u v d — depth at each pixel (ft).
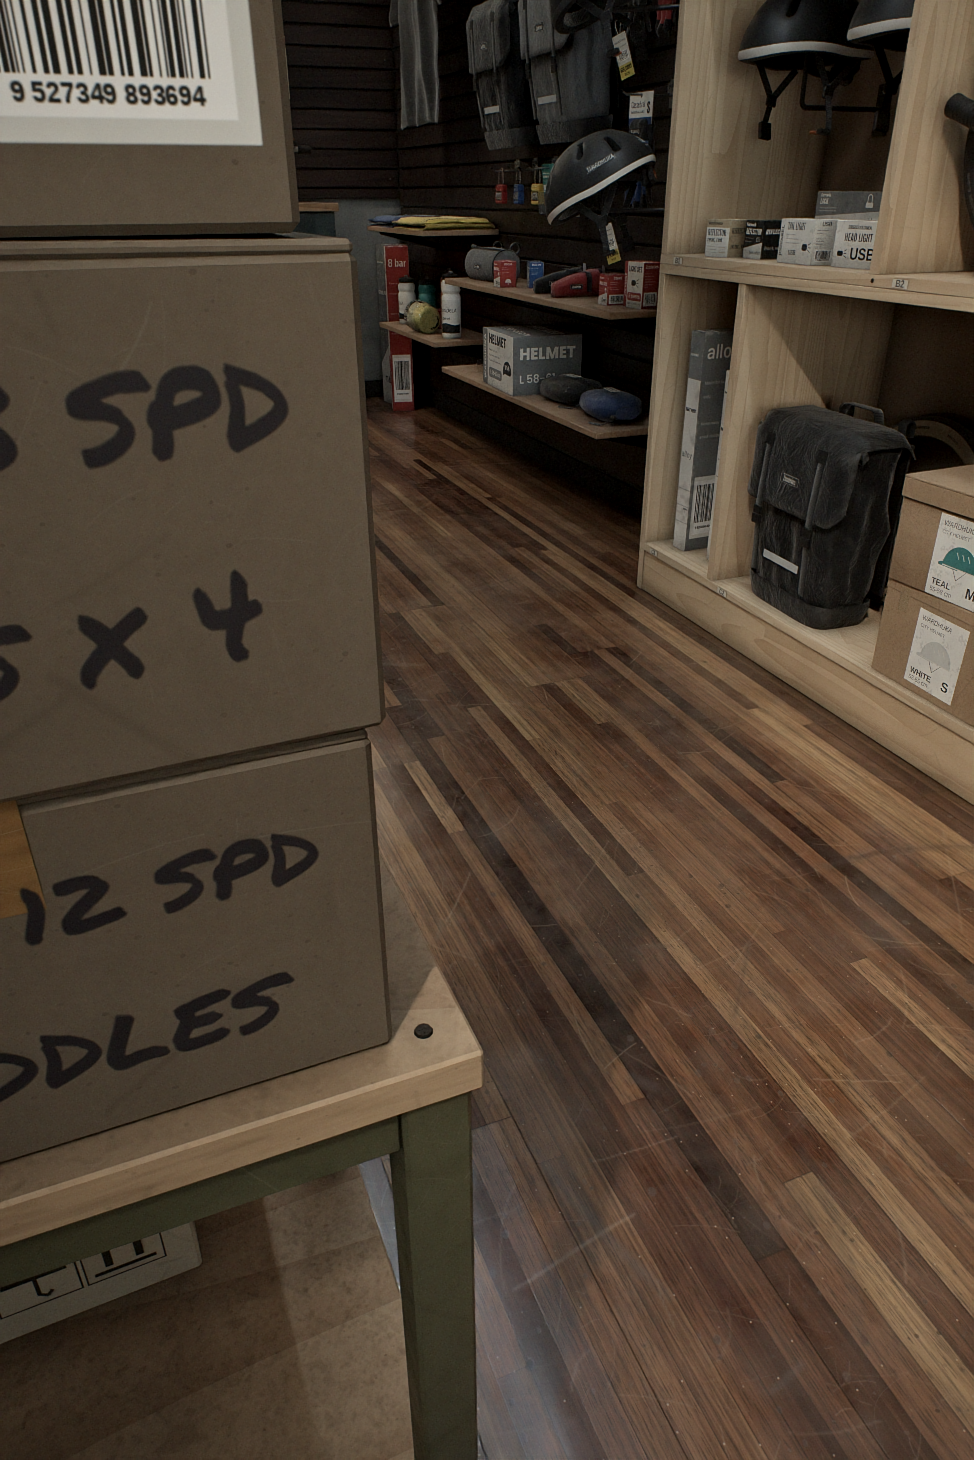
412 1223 1.385
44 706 0.881
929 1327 2.866
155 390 0.803
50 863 0.965
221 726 0.961
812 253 5.814
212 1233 2.575
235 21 0.727
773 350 6.520
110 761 0.930
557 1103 3.575
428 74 11.460
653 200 8.645
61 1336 2.344
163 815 0.989
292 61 13.420
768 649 6.726
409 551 9.080
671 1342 2.831
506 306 11.910
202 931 1.071
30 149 0.722
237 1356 2.302
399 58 13.664
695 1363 2.780
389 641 7.261
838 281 5.473
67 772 0.918
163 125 0.741
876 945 4.317
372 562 0.951
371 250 14.954
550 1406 2.683
